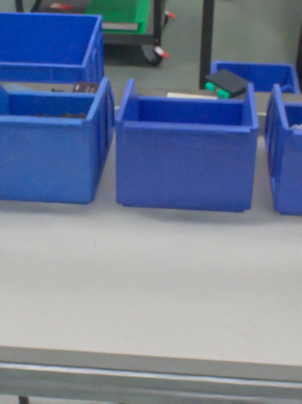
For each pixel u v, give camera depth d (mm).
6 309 460
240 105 680
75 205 582
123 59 3267
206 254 520
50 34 2611
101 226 553
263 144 692
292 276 497
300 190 555
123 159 555
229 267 506
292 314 459
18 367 439
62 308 462
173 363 426
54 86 1512
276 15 3656
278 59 3266
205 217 567
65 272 498
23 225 553
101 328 445
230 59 3266
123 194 570
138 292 478
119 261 511
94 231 546
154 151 550
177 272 499
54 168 564
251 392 434
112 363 430
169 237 540
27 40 2633
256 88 2644
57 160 561
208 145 535
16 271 498
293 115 681
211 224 558
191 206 570
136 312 459
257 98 1471
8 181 573
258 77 2624
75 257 514
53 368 438
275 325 449
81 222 558
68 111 698
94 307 463
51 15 2566
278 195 559
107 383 441
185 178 558
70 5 3463
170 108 688
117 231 547
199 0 3812
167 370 430
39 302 467
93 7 3307
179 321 452
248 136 530
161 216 568
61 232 544
